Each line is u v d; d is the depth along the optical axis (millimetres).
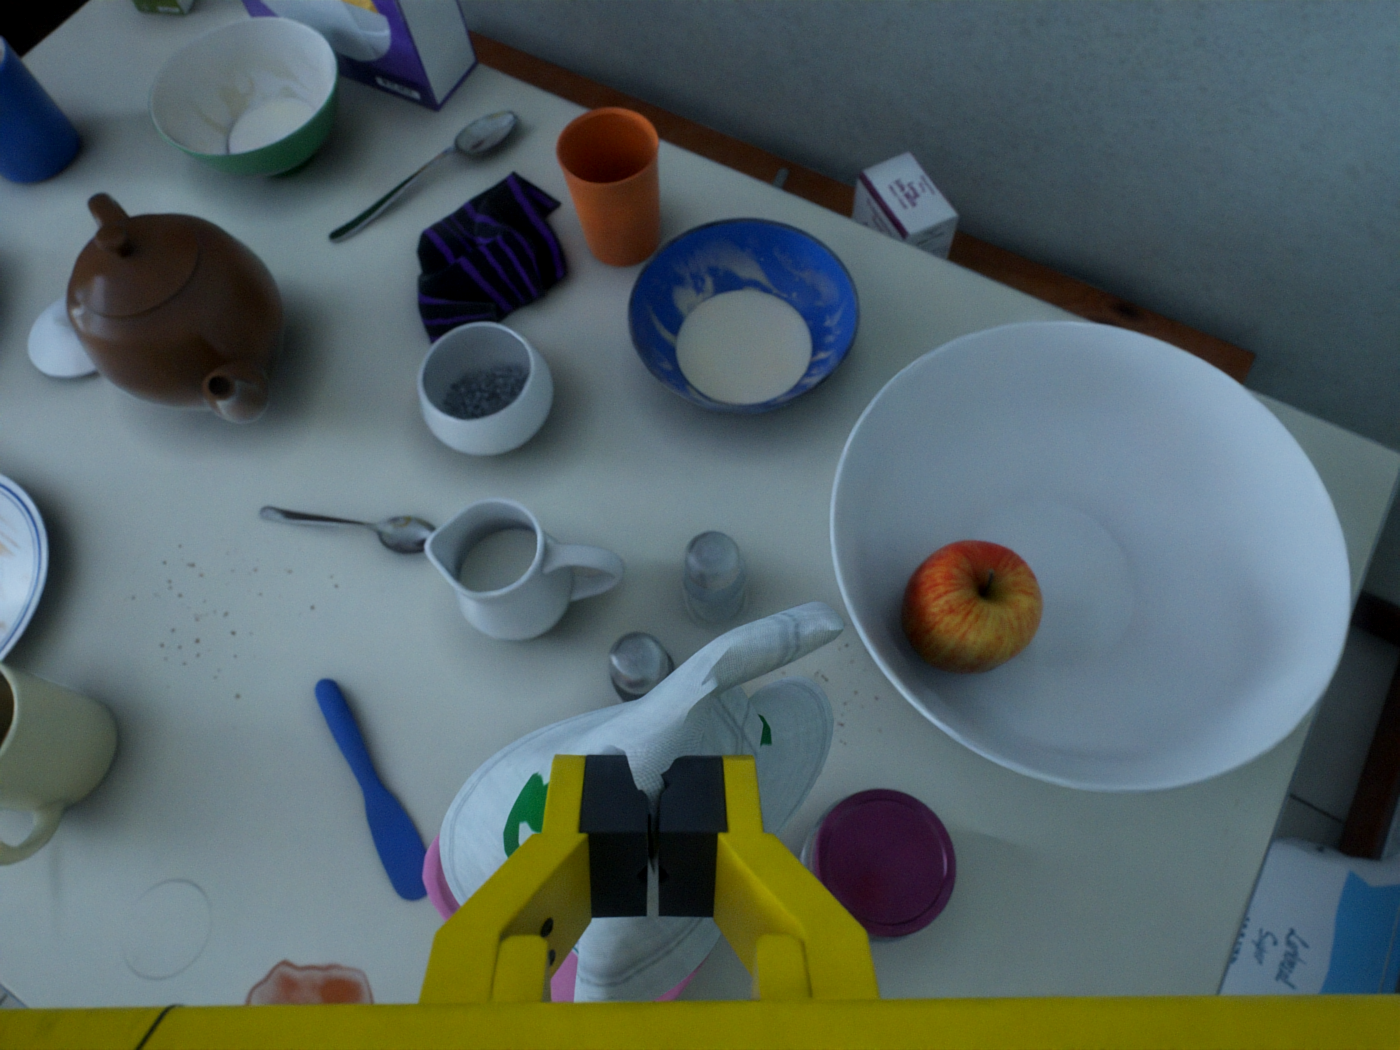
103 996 553
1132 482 626
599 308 737
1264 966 913
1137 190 971
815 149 1170
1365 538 632
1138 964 535
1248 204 917
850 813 460
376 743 606
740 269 716
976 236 1146
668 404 699
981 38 923
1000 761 492
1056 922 546
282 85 823
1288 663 528
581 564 555
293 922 564
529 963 110
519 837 189
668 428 690
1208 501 603
